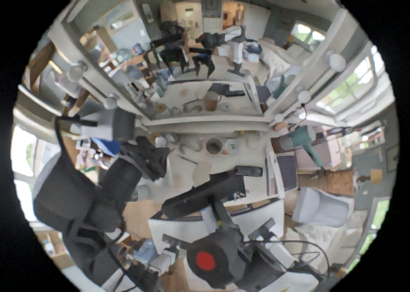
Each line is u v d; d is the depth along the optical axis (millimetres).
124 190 79
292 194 901
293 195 892
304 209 457
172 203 101
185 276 472
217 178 125
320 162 187
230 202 353
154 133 380
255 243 74
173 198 116
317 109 364
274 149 408
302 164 355
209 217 129
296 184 340
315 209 411
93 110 266
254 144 435
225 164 412
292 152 405
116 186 71
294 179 352
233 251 54
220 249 51
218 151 428
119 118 52
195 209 102
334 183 613
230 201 355
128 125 63
